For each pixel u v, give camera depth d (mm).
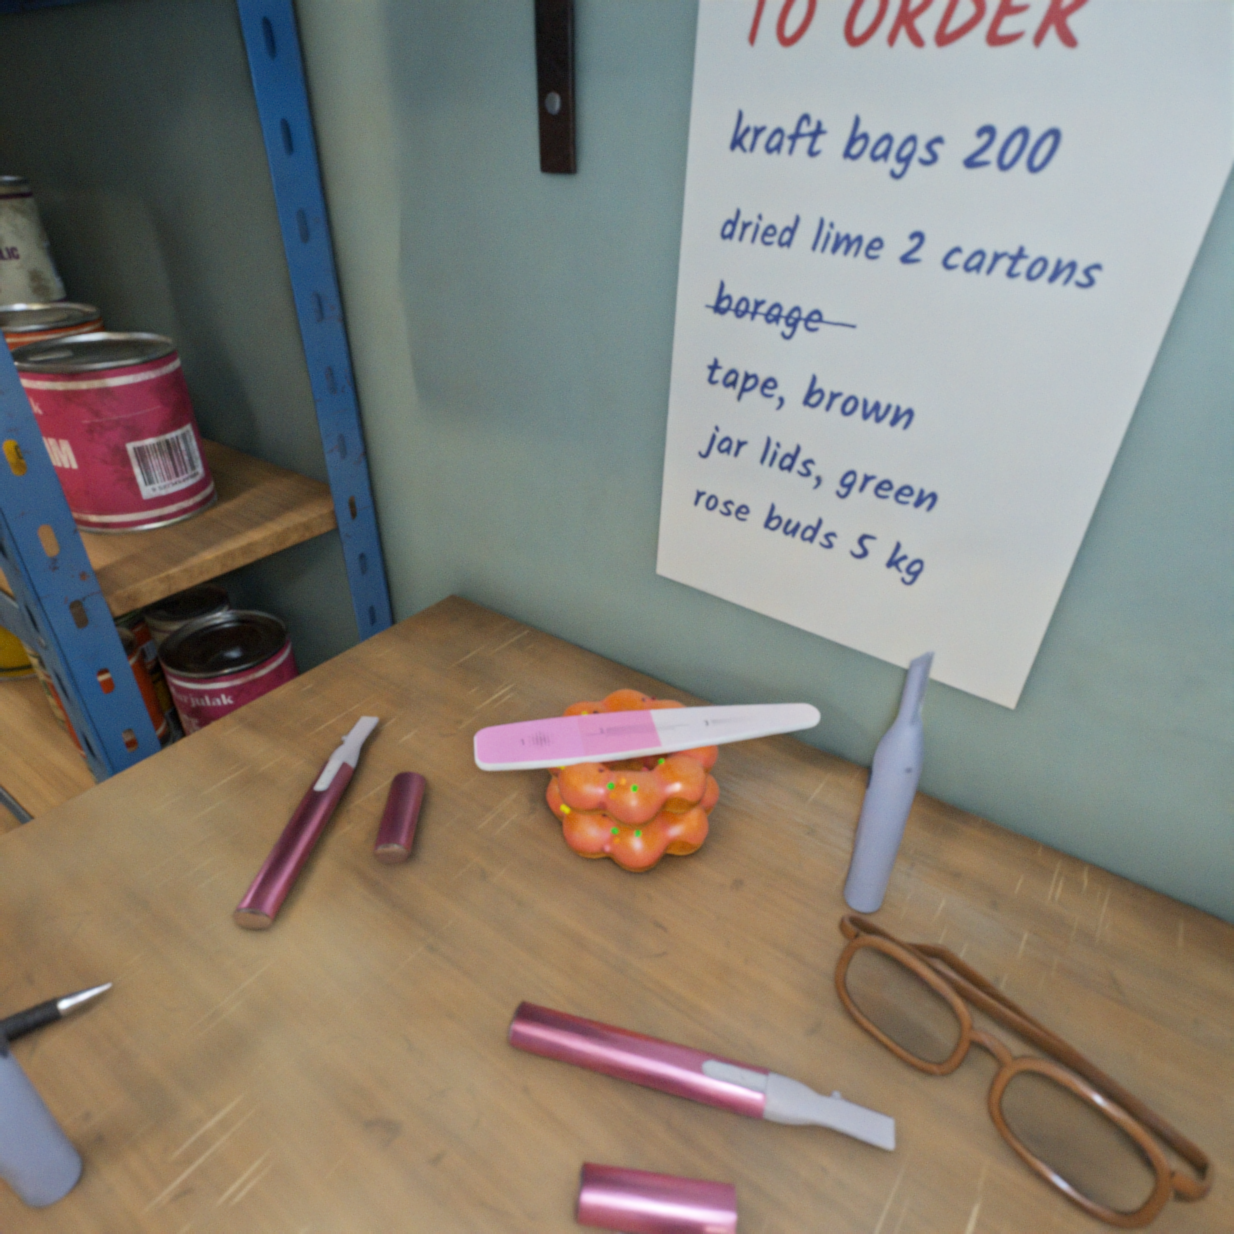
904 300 337
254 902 353
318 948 350
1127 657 350
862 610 413
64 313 627
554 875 386
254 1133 285
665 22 351
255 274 603
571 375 465
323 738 470
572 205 417
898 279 335
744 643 474
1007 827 422
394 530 638
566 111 389
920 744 320
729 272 377
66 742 917
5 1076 237
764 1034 319
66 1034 315
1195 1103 298
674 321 411
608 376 450
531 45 392
